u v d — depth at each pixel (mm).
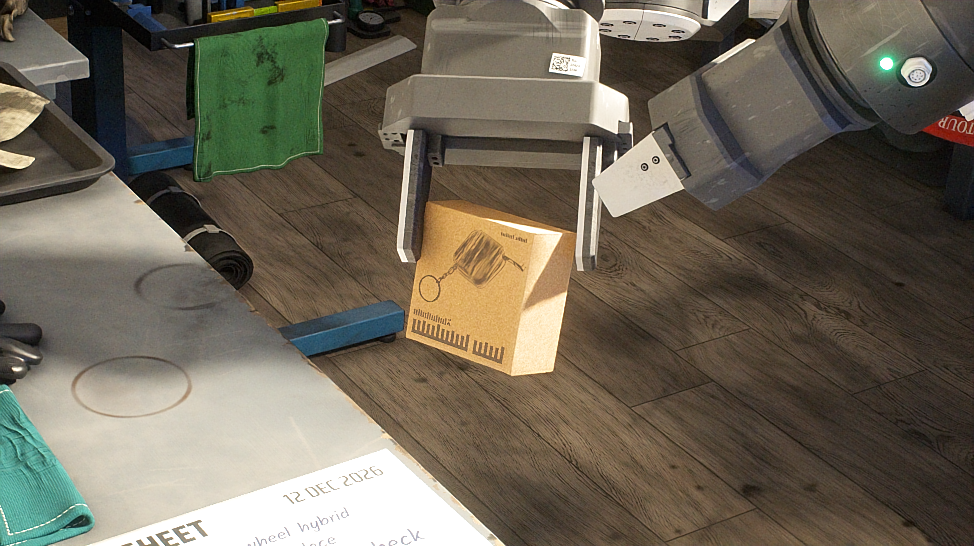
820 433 3044
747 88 734
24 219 1481
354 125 4093
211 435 1212
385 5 4831
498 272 850
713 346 3288
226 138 2890
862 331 3374
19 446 1172
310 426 1230
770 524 2799
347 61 4395
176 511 1133
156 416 1229
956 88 714
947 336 3377
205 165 2881
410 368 3151
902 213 3853
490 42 873
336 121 4107
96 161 1552
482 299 857
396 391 3080
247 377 1282
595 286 3468
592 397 3102
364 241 3577
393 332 3209
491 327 854
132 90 4195
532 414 3041
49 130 1624
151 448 1194
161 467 1175
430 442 2945
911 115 726
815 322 3394
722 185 740
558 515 2785
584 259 847
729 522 2796
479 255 856
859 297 3495
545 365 865
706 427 3039
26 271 1402
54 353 1295
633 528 2766
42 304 1357
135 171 3731
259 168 2951
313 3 2950
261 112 2912
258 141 2930
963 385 3218
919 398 3168
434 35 878
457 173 3894
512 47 871
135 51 4417
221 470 1176
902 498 2885
